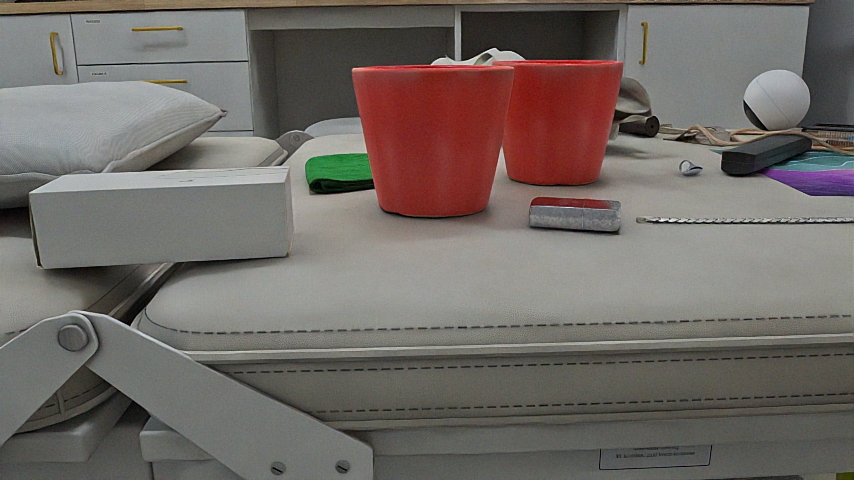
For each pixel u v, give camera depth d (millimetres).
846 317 346
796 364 346
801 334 344
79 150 451
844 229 433
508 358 340
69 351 324
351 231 442
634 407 349
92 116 530
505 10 2041
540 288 357
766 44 2070
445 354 334
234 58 2033
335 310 344
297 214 498
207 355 332
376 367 339
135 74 2035
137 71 2033
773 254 393
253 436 343
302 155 794
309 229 454
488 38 2477
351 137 904
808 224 444
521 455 417
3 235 448
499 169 645
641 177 599
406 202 464
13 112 493
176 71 2037
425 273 374
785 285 358
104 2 1971
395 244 416
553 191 547
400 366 339
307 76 2482
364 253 402
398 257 395
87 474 411
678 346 337
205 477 414
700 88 2099
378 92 442
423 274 373
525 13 2458
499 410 347
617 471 422
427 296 352
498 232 435
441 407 345
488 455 416
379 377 340
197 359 331
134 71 2032
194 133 741
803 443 422
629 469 422
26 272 384
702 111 2118
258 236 392
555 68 524
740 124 2132
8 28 1987
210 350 336
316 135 2129
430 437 363
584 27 2456
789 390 350
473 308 345
